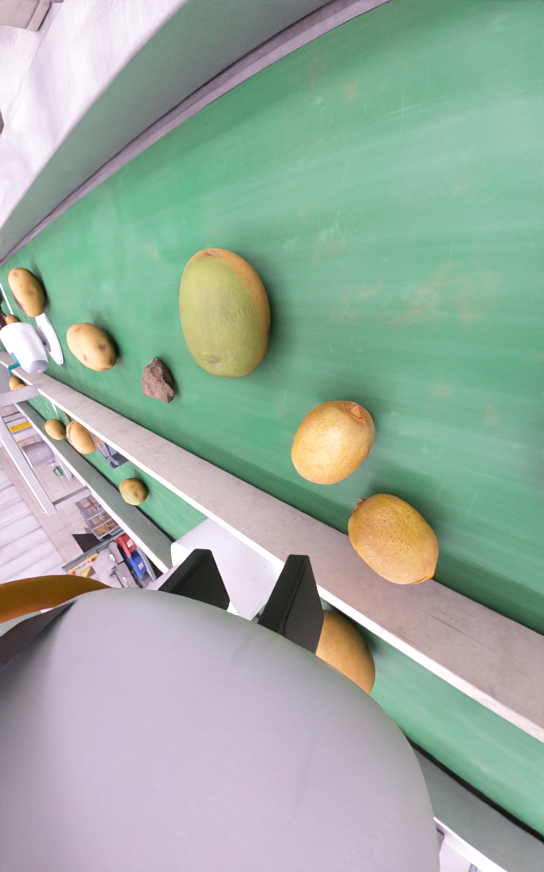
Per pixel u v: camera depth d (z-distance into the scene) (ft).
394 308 0.450
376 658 0.930
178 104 0.552
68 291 1.356
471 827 0.807
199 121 0.520
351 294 0.485
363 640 0.879
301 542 0.731
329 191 0.434
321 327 0.550
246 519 0.815
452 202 0.346
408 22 0.285
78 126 0.543
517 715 0.403
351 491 0.683
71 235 1.086
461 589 0.590
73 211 0.996
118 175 0.746
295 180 0.459
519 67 0.251
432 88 0.305
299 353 0.611
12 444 2.156
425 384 0.469
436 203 0.357
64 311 1.520
